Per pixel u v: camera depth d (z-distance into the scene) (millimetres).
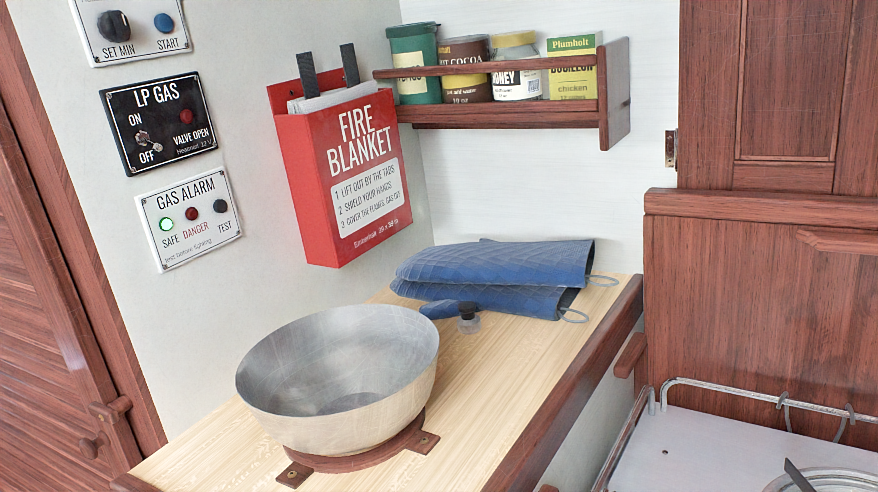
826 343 727
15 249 665
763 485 669
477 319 805
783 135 714
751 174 742
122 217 606
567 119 760
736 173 751
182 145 646
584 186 886
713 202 733
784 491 669
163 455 655
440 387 703
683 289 797
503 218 982
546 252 849
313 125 730
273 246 772
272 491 583
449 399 679
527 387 681
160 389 660
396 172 874
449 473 574
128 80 597
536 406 648
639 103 799
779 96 701
